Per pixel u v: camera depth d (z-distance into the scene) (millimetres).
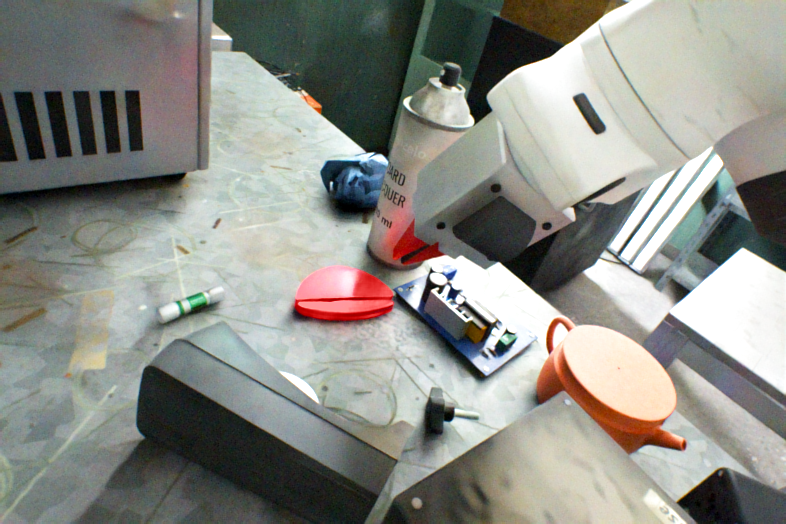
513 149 266
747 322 669
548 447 275
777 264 2183
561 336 466
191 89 449
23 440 270
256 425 250
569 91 210
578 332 384
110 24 377
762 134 250
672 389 357
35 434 274
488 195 277
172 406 262
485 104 1720
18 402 286
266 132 663
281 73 1816
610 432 335
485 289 497
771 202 257
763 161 255
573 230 1692
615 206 1832
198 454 272
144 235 433
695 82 200
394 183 439
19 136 384
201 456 272
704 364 624
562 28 1451
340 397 347
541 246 1670
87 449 275
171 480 273
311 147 660
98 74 393
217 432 261
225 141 613
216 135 620
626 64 210
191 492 271
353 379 363
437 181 307
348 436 266
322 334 392
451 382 385
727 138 270
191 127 472
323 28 1957
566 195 199
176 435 270
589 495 256
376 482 249
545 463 265
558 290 2042
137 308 365
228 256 439
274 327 385
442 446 336
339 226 523
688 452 387
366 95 2317
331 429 264
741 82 194
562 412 301
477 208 286
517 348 425
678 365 1834
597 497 256
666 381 363
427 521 226
